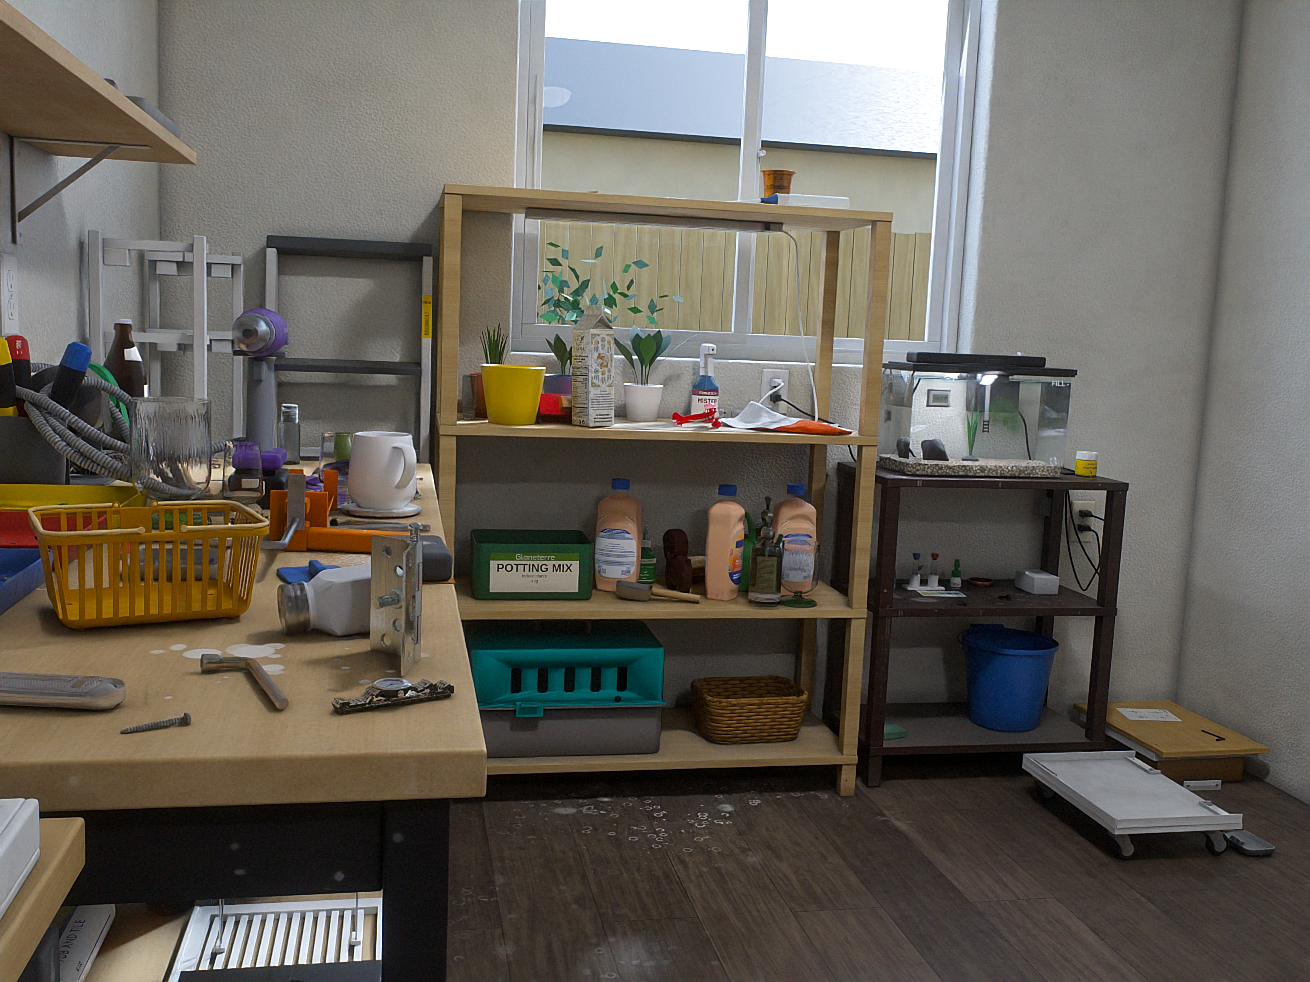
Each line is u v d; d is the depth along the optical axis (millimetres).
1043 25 3201
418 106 2925
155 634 973
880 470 3072
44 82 1315
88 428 1545
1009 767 3194
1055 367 3334
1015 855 2647
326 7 2856
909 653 3362
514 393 2707
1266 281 3198
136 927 1569
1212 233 3373
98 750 715
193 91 2825
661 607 2818
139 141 1754
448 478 2661
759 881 2468
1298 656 3063
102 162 2296
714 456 3181
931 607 2987
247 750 725
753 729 2973
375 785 732
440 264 2925
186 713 764
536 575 2824
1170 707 3422
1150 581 3478
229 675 872
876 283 2791
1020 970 2162
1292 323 3102
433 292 2988
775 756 2903
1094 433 3383
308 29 2855
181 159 1945
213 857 749
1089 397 3366
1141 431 3410
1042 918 2361
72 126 1633
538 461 3093
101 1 2268
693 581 3094
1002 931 2302
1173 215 3343
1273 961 2233
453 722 791
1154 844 2737
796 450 3222
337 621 983
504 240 3005
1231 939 2309
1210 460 3407
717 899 2382
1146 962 2209
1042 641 3266
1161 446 3428
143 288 2678
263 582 1176
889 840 2697
